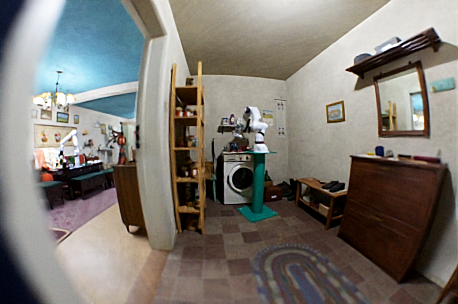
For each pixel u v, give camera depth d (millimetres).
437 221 344
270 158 2905
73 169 1878
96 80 2098
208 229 1569
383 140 886
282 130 2869
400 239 484
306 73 2030
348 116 1321
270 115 2832
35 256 122
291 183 2443
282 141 2898
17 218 109
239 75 2701
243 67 2350
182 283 789
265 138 2864
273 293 678
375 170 793
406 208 494
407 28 408
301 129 2397
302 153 2396
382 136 894
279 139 2889
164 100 1189
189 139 1612
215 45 1688
